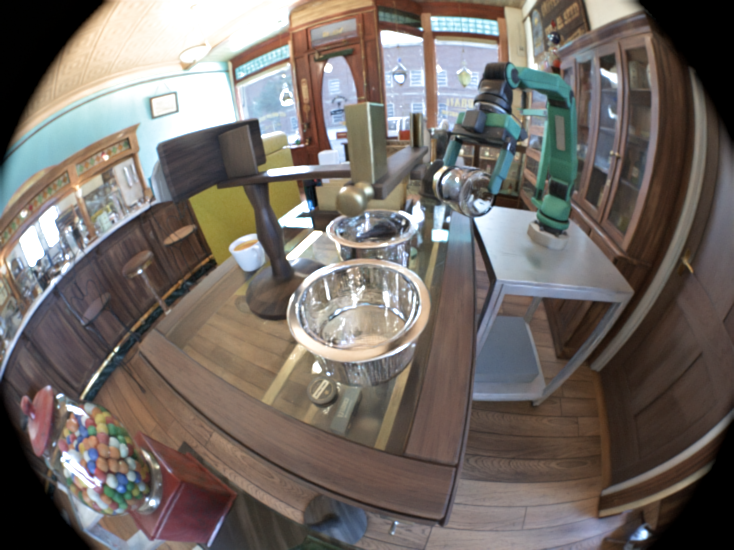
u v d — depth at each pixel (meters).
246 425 0.184
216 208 1.240
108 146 1.831
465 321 0.275
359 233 0.418
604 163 0.931
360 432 0.932
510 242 0.729
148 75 1.853
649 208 0.521
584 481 0.579
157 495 0.146
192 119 3.416
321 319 0.282
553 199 0.636
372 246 0.296
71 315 0.827
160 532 0.102
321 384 0.491
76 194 1.424
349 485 0.144
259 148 0.290
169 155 0.166
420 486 0.140
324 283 0.265
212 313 0.376
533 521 0.529
